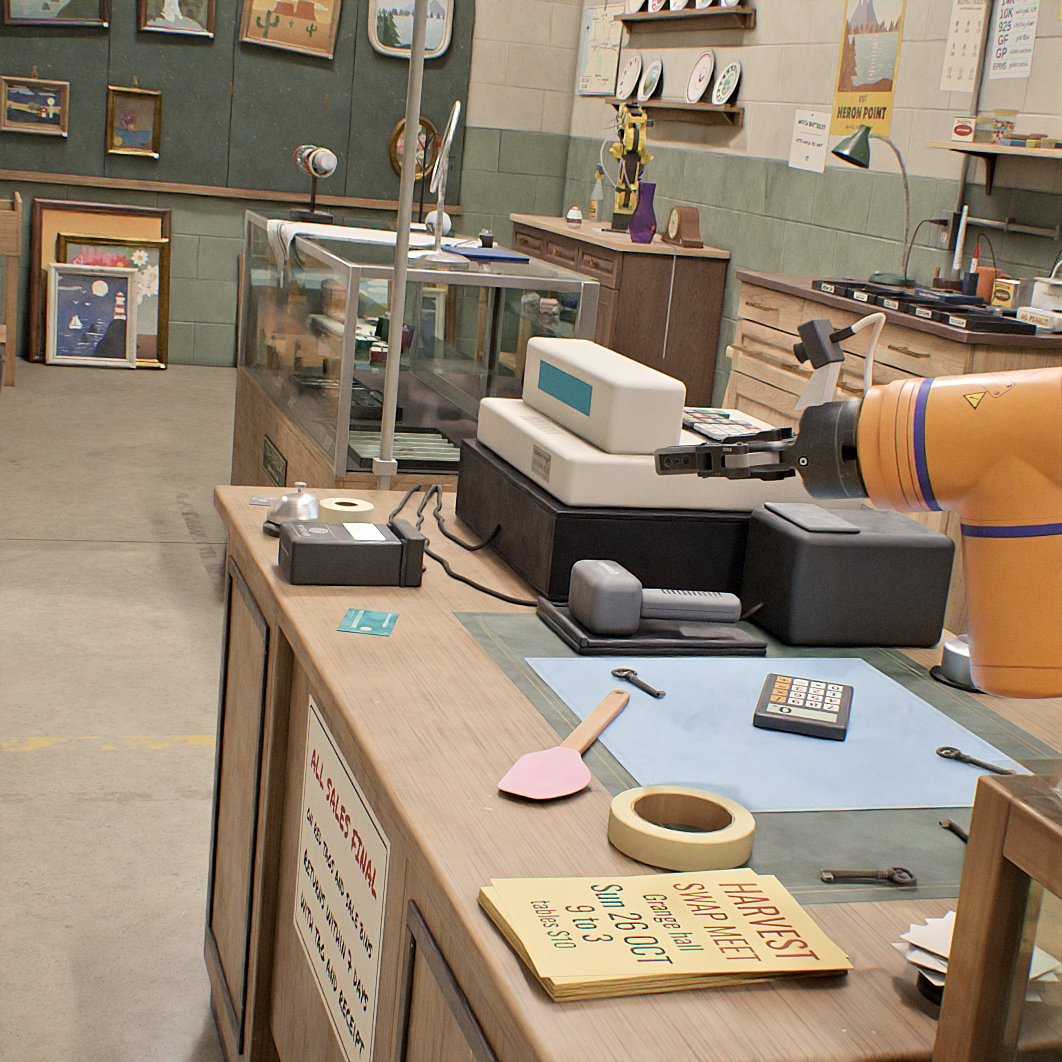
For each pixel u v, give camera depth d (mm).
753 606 1968
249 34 8077
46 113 7915
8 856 2971
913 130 5493
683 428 2206
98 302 8050
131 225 8135
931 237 5376
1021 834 945
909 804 1463
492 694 1644
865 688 1768
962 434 1261
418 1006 1367
